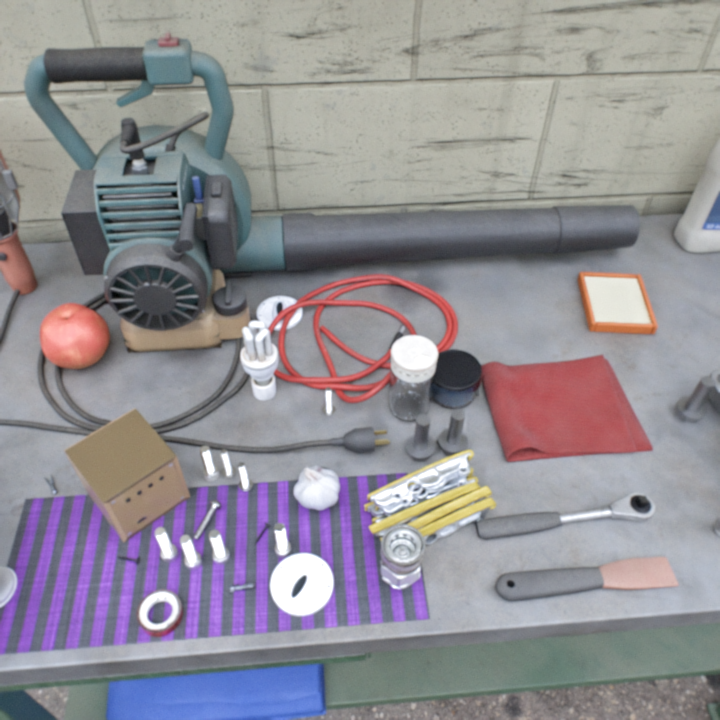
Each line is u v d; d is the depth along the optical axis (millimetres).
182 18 842
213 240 802
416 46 893
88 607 677
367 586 694
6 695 861
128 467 689
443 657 1209
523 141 1012
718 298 990
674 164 1065
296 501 759
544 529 732
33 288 984
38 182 993
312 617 672
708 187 987
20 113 914
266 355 807
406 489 726
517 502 762
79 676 666
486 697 1351
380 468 790
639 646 1225
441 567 710
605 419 832
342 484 774
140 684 1149
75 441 812
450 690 1172
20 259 941
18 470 784
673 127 1016
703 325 953
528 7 868
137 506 703
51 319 846
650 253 1058
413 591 691
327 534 732
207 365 895
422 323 950
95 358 868
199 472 785
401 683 1179
